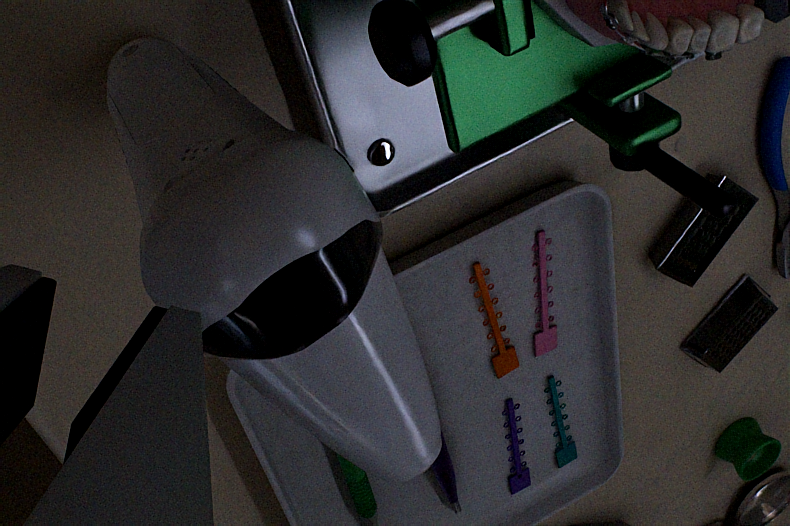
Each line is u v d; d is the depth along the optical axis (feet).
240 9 0.902
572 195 1.228
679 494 1.858
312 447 1.275
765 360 1.725
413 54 0.751
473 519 1.552
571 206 1.246
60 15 0.830
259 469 1.265
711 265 1.485
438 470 1.383
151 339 0.335
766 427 1.872
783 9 1.146
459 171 1.085
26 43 0.829
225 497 1.265
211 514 0.241
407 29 0.745
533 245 1.248
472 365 1.335
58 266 0.963
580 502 1.700
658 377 1.592
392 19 0.747
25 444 3.830
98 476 0.243
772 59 1.287
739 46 1.244
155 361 0.318
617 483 1.723
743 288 1.533
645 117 0.935
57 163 0.902
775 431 1.899
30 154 0.886
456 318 1.266
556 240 1.272
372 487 1.383
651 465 1.744
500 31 0.806
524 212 1.157
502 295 1.283
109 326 1.031
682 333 1.552
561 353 1.415
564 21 0.821
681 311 1.517
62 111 0.877
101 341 1.037
